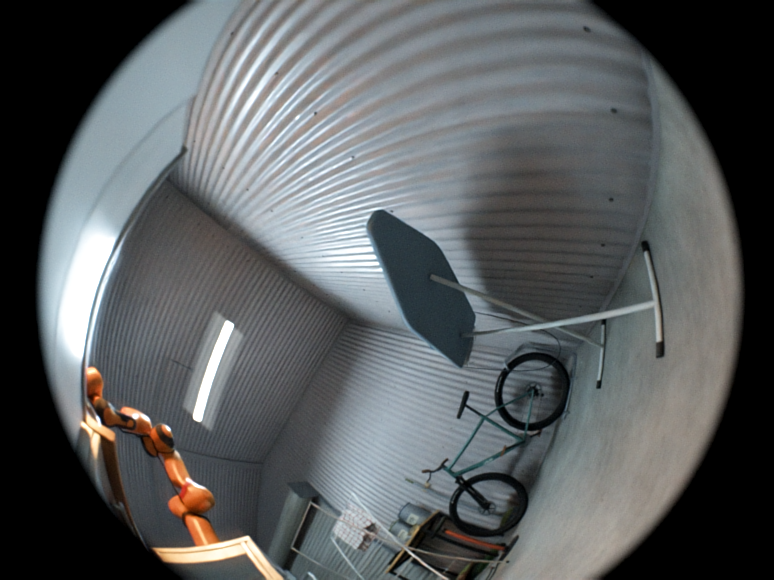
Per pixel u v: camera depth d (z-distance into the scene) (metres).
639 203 0.334
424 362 2.565
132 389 1.211
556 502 0.529
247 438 2.646
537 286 0.976
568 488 0.505
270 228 1.554
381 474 2.029
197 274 1.833
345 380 3.021
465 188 0.682
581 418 0.806
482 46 0.236
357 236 1.220
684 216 0.129
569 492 0.469
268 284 2.520
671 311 0.218
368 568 1.175
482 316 1.601
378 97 0.473
